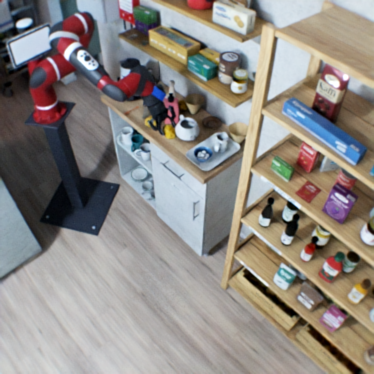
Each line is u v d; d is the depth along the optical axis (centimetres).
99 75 147.9
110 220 274.9
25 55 177.3
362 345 167.0
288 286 184.6
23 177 300.9
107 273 247.0
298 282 190.8
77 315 226.7
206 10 153.9
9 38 342.5
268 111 124.4
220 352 213.6
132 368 206.2
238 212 173.7
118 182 298.6
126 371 204.8
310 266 159.6
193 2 152.0
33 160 313.6
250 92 169.0
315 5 127.3
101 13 219.7
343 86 108.1
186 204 218.3
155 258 255.3
